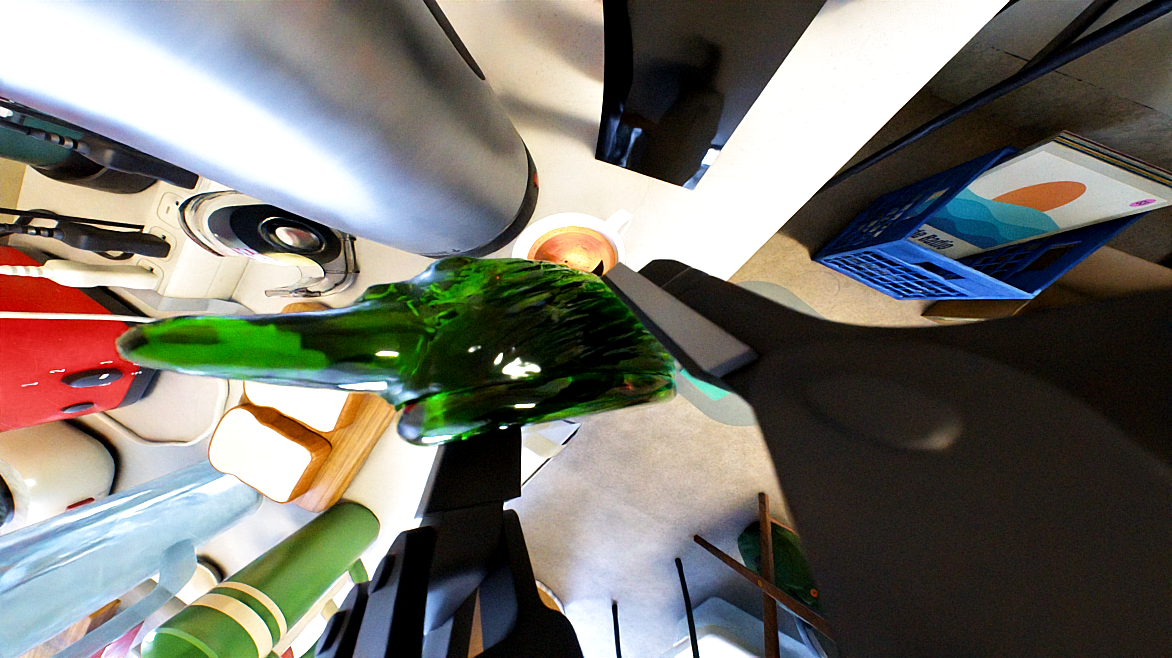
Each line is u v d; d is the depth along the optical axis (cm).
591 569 107.0
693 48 9.1
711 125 11.7
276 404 19.1
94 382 20.8
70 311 21.0
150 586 31.7
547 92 16.0
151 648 14.9
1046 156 46.7
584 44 15.4
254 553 26.6
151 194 22.2
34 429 25.9
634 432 95.7
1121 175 44.6
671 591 102.4
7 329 18.2
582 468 101.2
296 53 5.5
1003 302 62.0
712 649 85.9
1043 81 58.1
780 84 14.1
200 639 13.8
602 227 11.3
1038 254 56.1
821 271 78.9
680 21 8.4
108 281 17.2
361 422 19.7
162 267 18.7
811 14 7.0
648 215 16.1
